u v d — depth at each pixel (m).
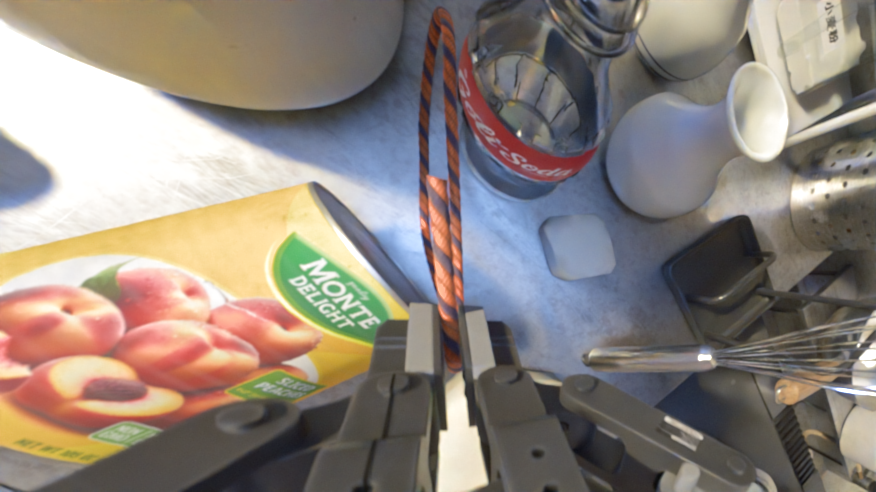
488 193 0.199
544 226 0.199
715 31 0.188
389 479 0.051
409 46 0.166
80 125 0.123
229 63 0.105
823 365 0.351
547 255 0.217
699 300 0.280
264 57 0.107
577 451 0.095
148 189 0.134
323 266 0.119
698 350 0.217
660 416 0.091
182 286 0.104
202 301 0.106
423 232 0.183
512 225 0.210
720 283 0.317
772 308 0.493
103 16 0.086
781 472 0.616
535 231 0.218
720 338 0.300
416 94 0.172
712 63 0.211
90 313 0.096
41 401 0.094
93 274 0.097
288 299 0.116
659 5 0.183
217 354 0.110
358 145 0.164
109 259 0.099
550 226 0.199
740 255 0.323
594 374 0.267
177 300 0.103
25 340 0.091
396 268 0.174
